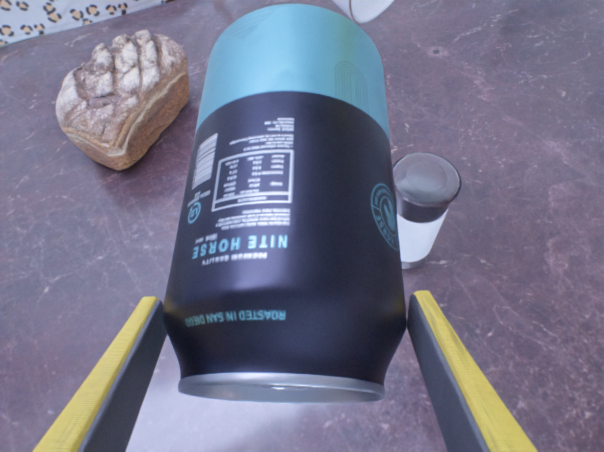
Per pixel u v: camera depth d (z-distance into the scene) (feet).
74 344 1.257
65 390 1.183
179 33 2.171
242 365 0.250
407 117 1.747
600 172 1.540
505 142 1.644
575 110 1.728
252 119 0.315
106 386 0.237
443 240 1.406
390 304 0.278
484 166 1.580
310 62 0.340
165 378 1.189
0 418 1.148
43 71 2.036
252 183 0.287
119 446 0.240
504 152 1.615
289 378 0.243
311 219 0.272
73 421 0.214
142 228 1.486
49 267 1.412
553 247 1.373
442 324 0.282
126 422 0.250
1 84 1.991
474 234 1.414
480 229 1.424
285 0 2.310
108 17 2.277
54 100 1.908
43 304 1.336
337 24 0.372
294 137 0.302
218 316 0.256
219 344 0.257
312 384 0.244
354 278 0.264
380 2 0.777
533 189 1.509
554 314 1.246
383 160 0.341
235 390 0.364
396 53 1.997
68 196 1.584
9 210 1.558
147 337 0.288
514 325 1.233
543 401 1.114
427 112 1.759
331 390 0.366
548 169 1.559
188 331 0.271
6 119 1.848
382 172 0.331
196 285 0.268
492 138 1.659
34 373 1.213
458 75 1.886
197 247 0.283
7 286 1.378
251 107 0.322
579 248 1.367
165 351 1.233
